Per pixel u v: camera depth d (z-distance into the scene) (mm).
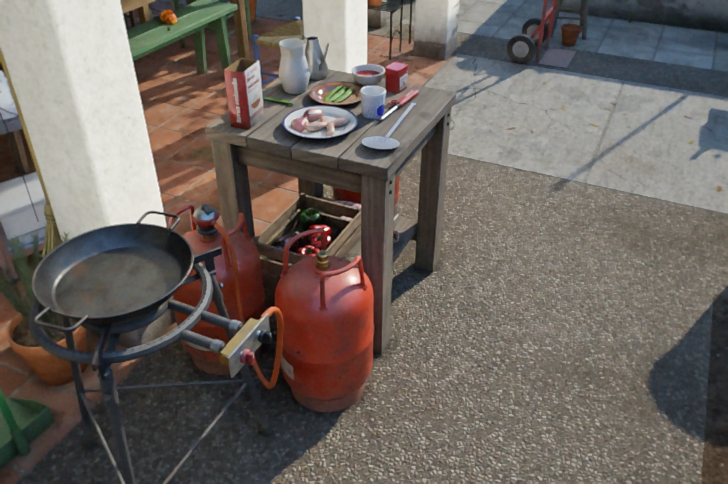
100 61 1865
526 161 3535
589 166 3499
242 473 1972
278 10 5679
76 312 1428
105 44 1867
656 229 3021
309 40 2398
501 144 3692
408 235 2624
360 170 1962
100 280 1517
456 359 2354
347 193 2899
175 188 3292
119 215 2091
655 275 2748
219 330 2135
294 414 2151
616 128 3862
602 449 2047
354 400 2183
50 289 1477
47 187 2089
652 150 3643
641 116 3996
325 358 1981
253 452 2032
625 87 4356
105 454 2023
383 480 1955
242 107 2079
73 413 2151
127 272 1541
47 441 2062
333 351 1969
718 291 2666
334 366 2005
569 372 2306
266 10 5684
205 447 2046
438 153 2438
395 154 1991
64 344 2123
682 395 2225
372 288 2040
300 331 1936
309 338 1940
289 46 2328
